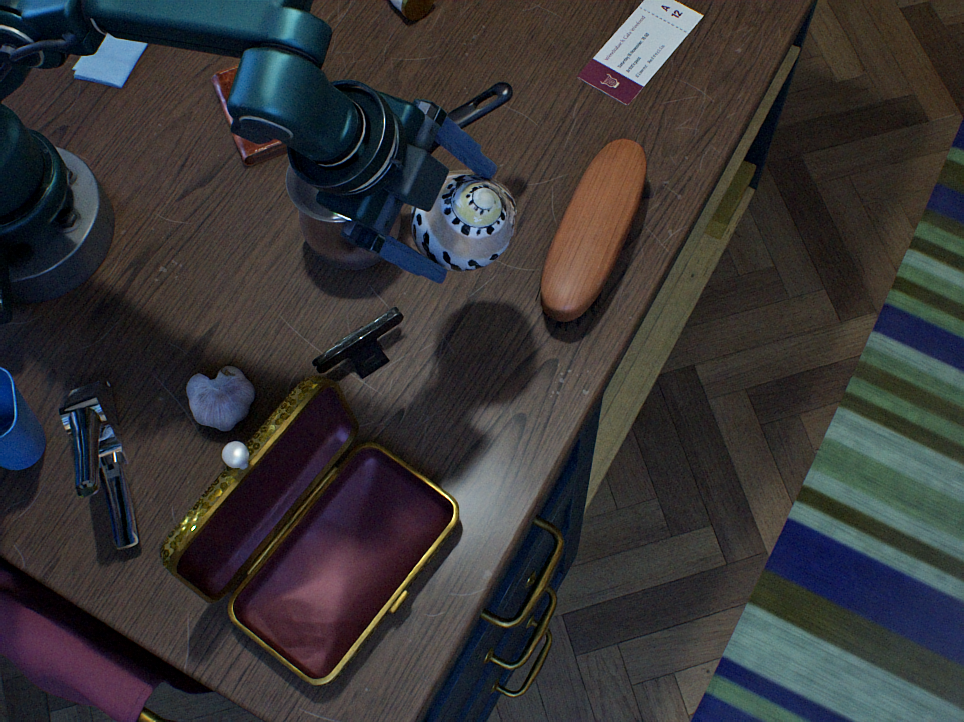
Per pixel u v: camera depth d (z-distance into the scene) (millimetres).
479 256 818
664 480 1863
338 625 891
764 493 1846
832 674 1718
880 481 1839
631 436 1897
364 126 664
